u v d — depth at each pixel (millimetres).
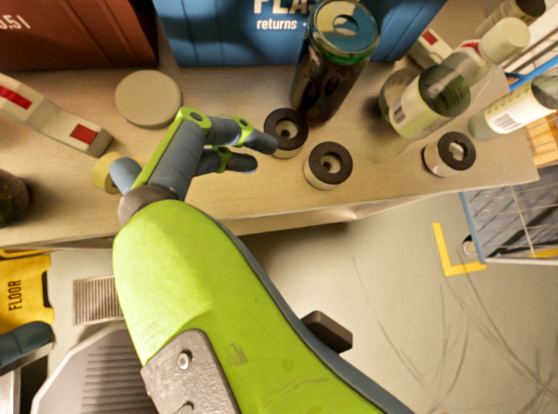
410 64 459
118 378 818
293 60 409
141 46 345
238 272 58
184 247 58
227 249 61
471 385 1237
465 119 453
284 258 1228
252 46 369
